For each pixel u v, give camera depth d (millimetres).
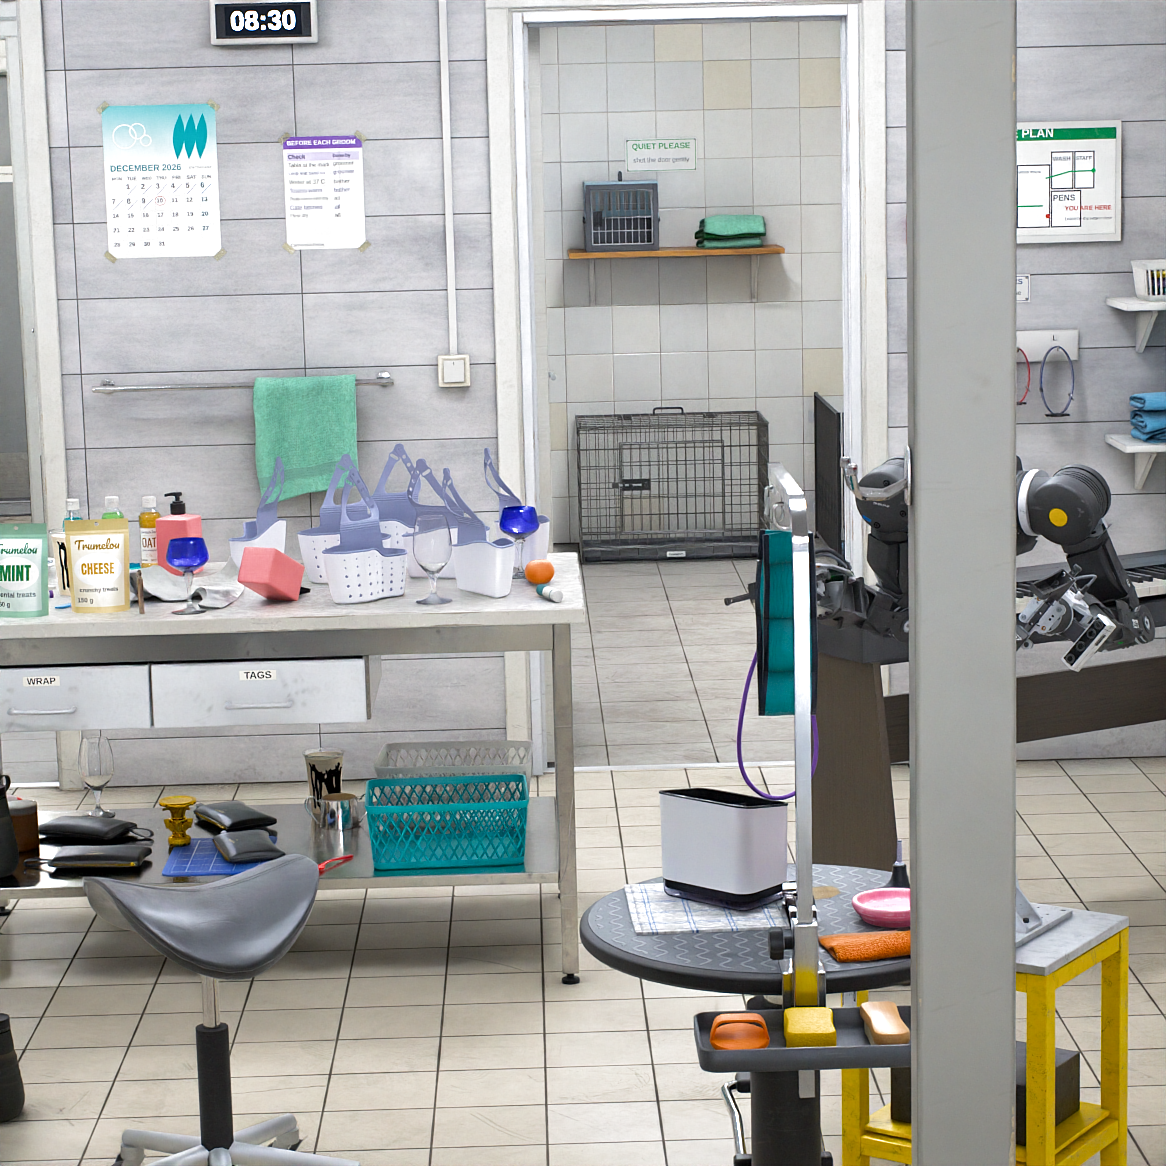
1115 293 7633
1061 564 6370
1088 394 7676
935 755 2510
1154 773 7660
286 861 4683
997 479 2471
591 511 12035
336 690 5786
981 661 2497
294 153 7517
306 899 4582
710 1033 3755
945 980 2544
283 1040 5602
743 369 11952
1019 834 7052
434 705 7772
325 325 7595
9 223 13646
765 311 11914
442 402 7637
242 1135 4726
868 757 5881
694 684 9009
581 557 11620
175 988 5958
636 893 4283
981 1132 2569
